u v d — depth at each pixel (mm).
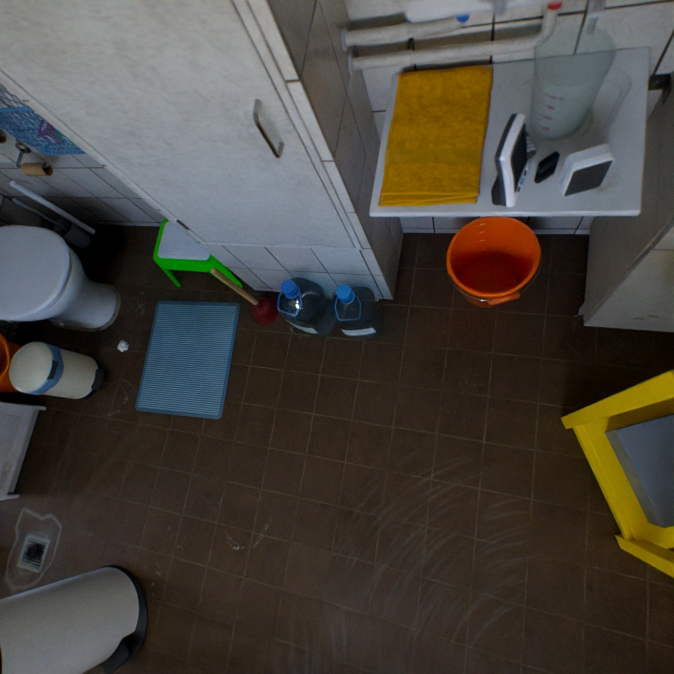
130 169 1106
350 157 1033
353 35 895
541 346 1542
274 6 639
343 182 1004
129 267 2156
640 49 891
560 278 1576
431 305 1686
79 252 2269
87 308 1950
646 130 1055
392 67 1032
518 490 1462
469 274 1668
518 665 1359
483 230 1510
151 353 1999
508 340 1577
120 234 2190
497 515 1463
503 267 1638
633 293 1147
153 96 835
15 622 1323
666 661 1267
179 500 1800
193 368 1919
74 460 1988
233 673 1588
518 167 828
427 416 1596
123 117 912
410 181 944
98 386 1989
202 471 1800
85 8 678
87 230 2064
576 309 1538
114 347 2071
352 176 1063
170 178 1112
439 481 1537
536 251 1390
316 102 814
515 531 1438
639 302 1195
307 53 757
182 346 1961
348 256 1396
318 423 1706
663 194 901
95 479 1934
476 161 917
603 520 1380
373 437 1634
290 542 1635
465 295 1575
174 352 1966
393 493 1569
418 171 944
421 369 1641
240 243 1433
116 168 1114
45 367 1790
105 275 2187
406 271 1746
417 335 1674
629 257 1062
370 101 1142
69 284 1705
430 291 1699
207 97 811
